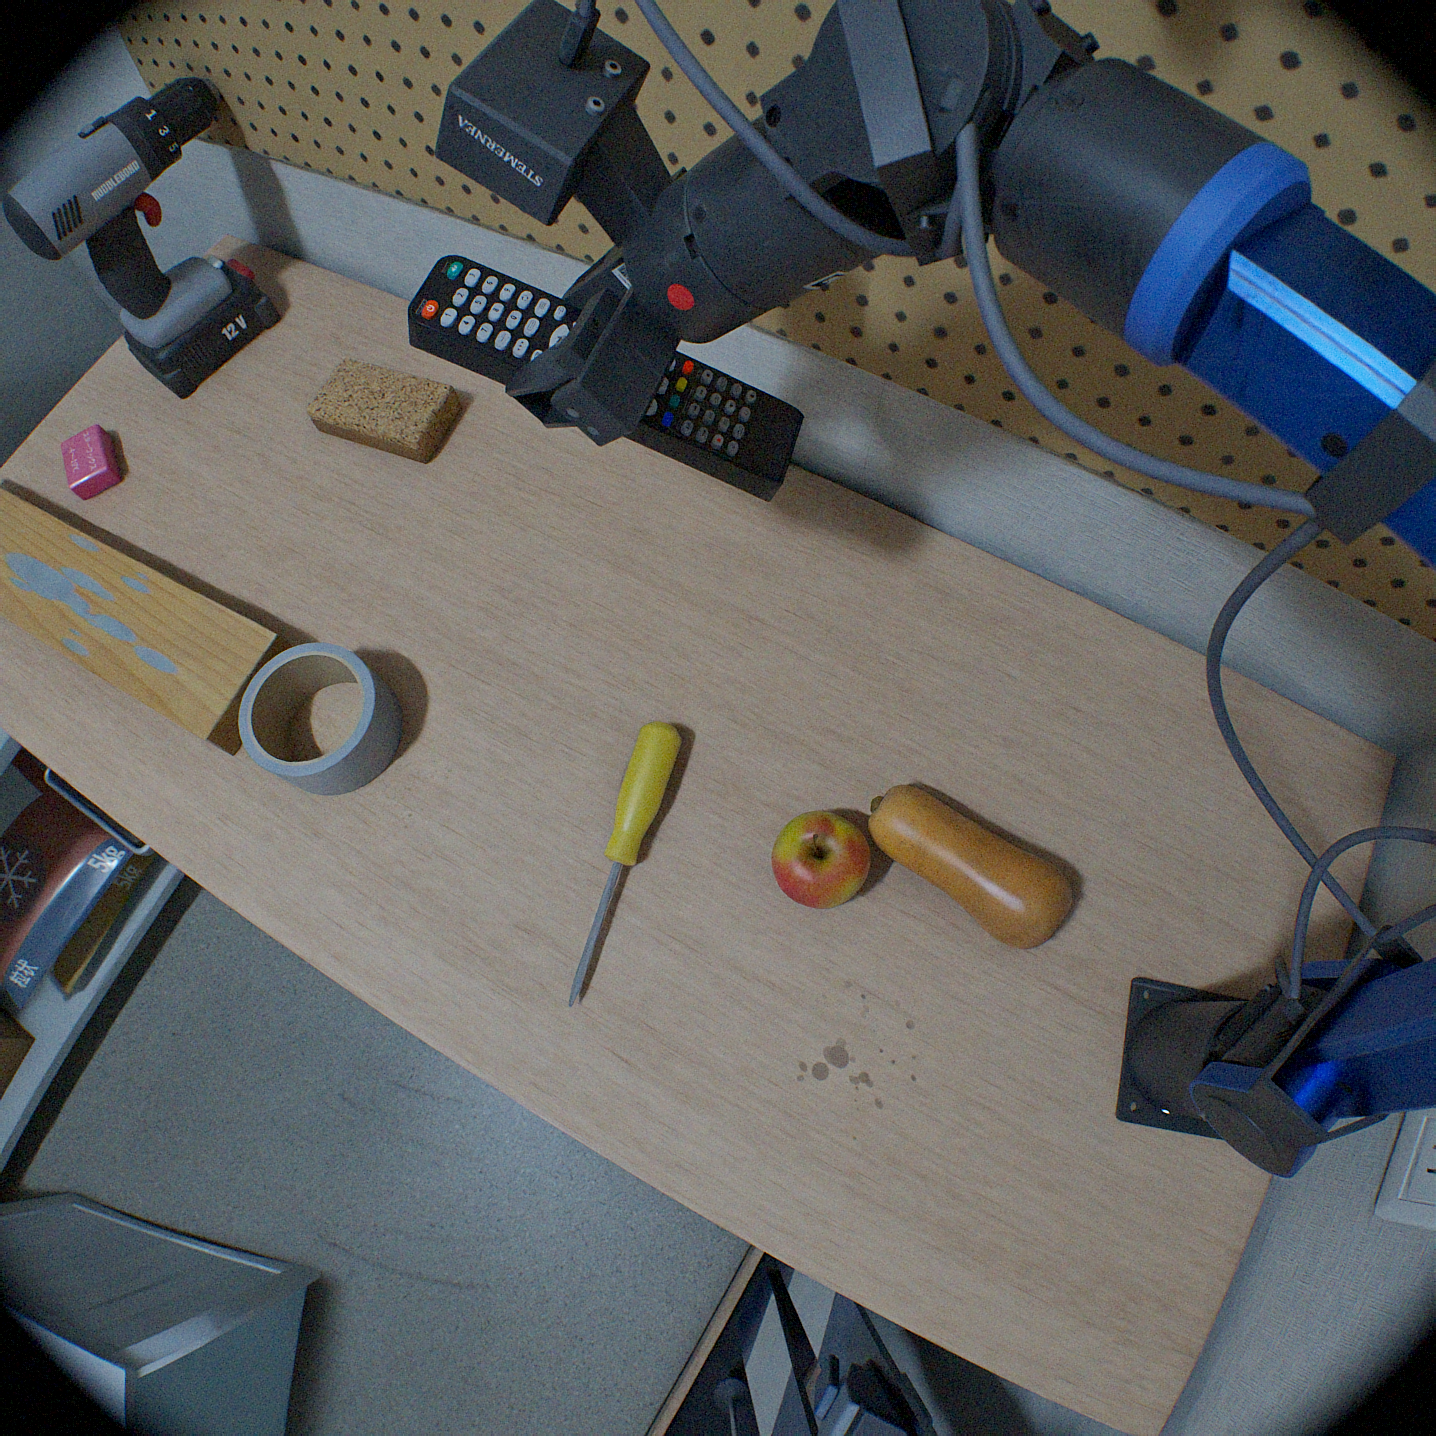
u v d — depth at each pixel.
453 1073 1.267
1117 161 0.171
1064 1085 0.484
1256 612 0.530
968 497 0.586
